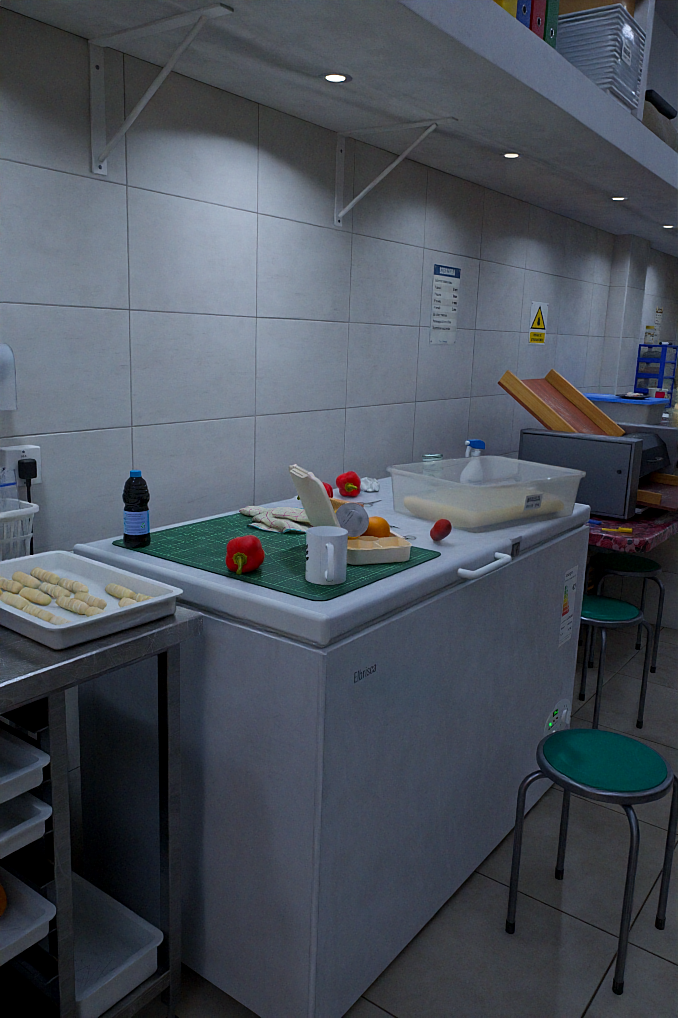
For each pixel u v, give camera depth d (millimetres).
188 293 2085
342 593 1483
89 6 1567
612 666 3509
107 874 1865
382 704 1563
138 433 2021
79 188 1787
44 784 1292
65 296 1798
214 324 2175
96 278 1856
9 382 1721
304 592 1481
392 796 1654
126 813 1785
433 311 3079
